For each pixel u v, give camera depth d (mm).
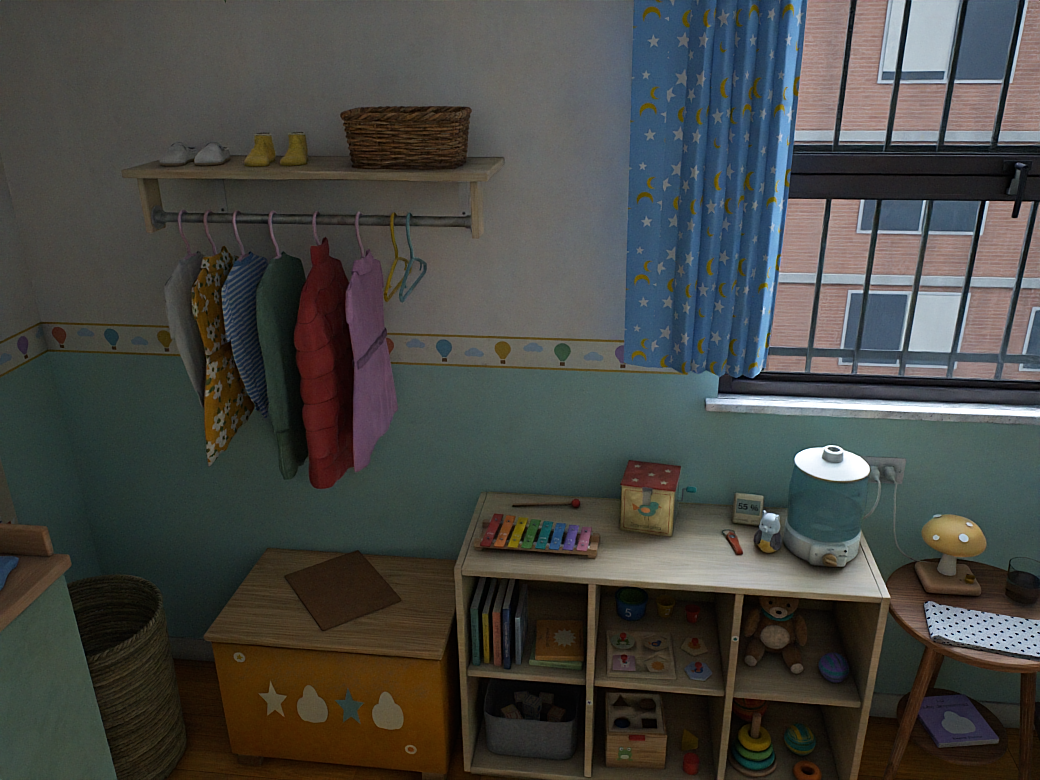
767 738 2159
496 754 2232
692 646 2151
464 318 2128
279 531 2449
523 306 2096
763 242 1796
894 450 2115
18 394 2214
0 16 1990
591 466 2240
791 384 2115
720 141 1721
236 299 1892
